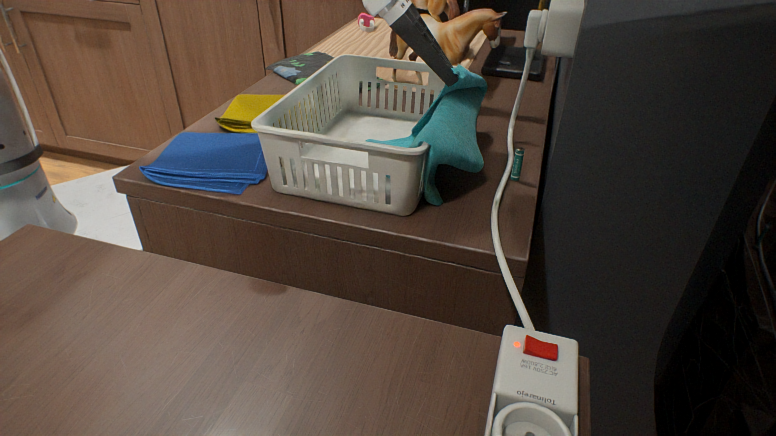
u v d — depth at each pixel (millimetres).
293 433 363
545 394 347
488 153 702
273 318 455
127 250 532
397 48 891
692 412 360
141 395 387
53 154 2279
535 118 803
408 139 724
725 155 588
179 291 482
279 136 554
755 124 561
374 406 382
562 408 340
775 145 320
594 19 555
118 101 1930
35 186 785
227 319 453
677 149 601
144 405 380
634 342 772
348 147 534
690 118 579
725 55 535
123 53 1801
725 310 339
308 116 683
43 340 431
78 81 1938
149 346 427
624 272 712
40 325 444
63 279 494
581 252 716
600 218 680
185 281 494
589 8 551
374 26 1252
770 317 283
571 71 591
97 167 2187
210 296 477
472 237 541
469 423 371
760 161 340
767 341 282
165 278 497
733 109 560
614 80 582
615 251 699
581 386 399
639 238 678
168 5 1625
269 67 985
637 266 701
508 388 351
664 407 416
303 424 369
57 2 1761
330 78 736
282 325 448
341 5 1451
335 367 411
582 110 611
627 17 544
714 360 341
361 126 763
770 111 364
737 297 326
